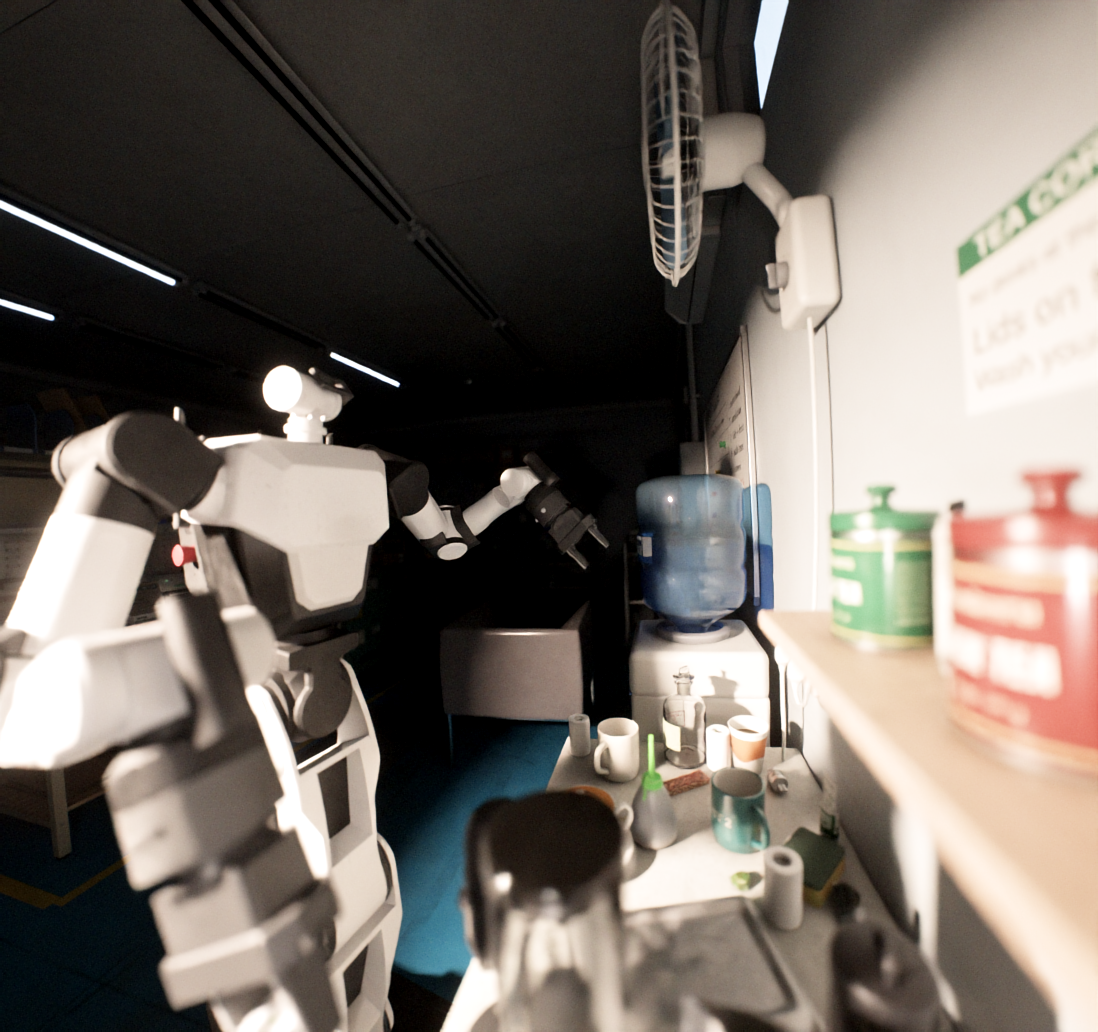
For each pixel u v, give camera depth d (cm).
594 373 539.4
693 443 256.6
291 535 57.1
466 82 156.2
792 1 65.5
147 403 486.4
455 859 147.4
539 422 702.0
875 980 24.7
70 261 241.7
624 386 602.9
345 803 70.3
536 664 196.4
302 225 231.7
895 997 23.6
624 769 76.7
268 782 26.8
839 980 25.7
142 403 481.0
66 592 39.1
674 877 55.2
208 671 25.0
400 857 148.3
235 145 175.2
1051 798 14.6
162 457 46.7
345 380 513.1
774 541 103.8
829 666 29.2
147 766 23.0
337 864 62.2
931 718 21.1
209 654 25.4
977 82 30.5
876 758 19.9
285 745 59.7
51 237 219.4
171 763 23.4
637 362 502.6
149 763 23.1
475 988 41.7
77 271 252.2
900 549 30.2
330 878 26.2
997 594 17.4
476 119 173.0
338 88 154.5
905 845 45.5
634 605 441.2
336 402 71.3
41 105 147.4
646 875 55.8
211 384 490.7
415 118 170.5
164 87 146.7
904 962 25.5
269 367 450.3
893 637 30.3
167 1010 95.8
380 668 347.2
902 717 21.5
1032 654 16.3
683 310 217.4
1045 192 25.7
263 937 21.7
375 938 69.4
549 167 202.3
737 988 38.7
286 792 28.1
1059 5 23.5
